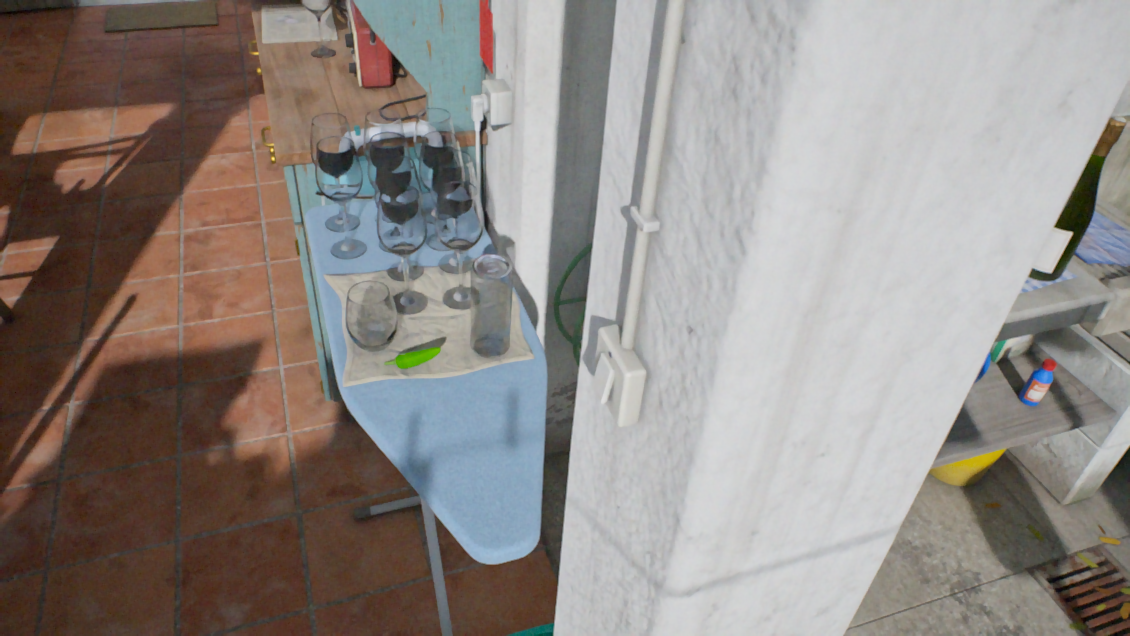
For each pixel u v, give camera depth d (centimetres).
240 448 226.1
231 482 217.0
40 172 331.0
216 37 450.6
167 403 237.5
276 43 224.9
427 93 183.8
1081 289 156.3
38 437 224.7
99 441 225.0
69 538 200.8
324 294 144.3
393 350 133.7
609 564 83.2
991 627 197.6
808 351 54.1
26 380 241.1
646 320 63.7
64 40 434.5
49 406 233.8
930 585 205.7
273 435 230.8
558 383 215.2
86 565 195.4
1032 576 210.1
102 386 241.1
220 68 419.4
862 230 48.5
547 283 192.5
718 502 62.0
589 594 92.5
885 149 45.0
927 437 66.8
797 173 43.8
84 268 284.1
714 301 52.5
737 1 44.2
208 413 235.5
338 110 195.8
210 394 241.4
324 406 240.4
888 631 195.1
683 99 51.9
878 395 60.4
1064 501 227.6
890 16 39.5
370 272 149.8
